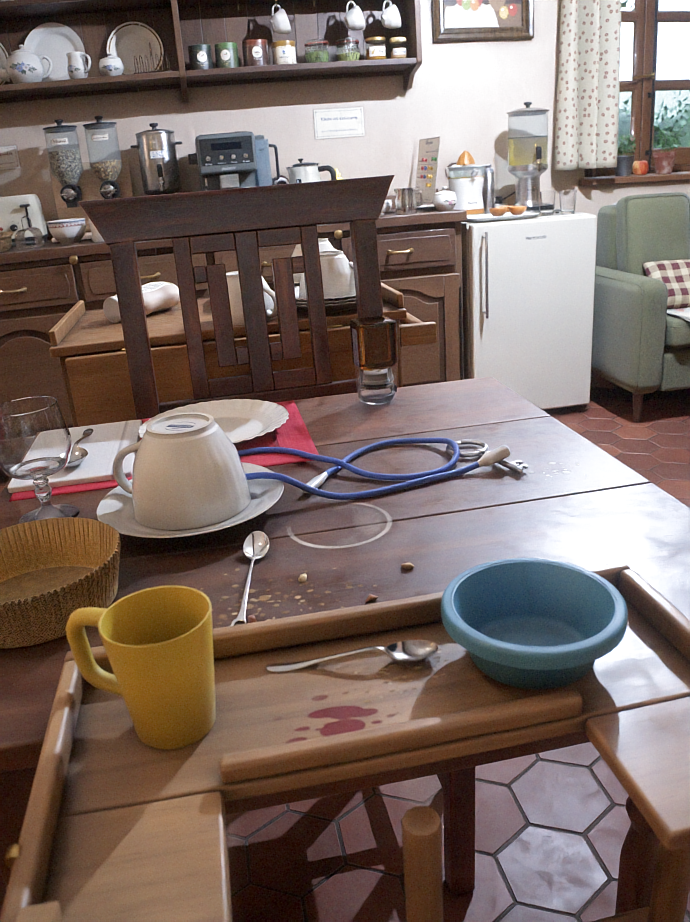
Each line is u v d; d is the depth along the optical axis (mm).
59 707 442
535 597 522
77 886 347
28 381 2862
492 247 2976
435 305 3054
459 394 1112
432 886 416
